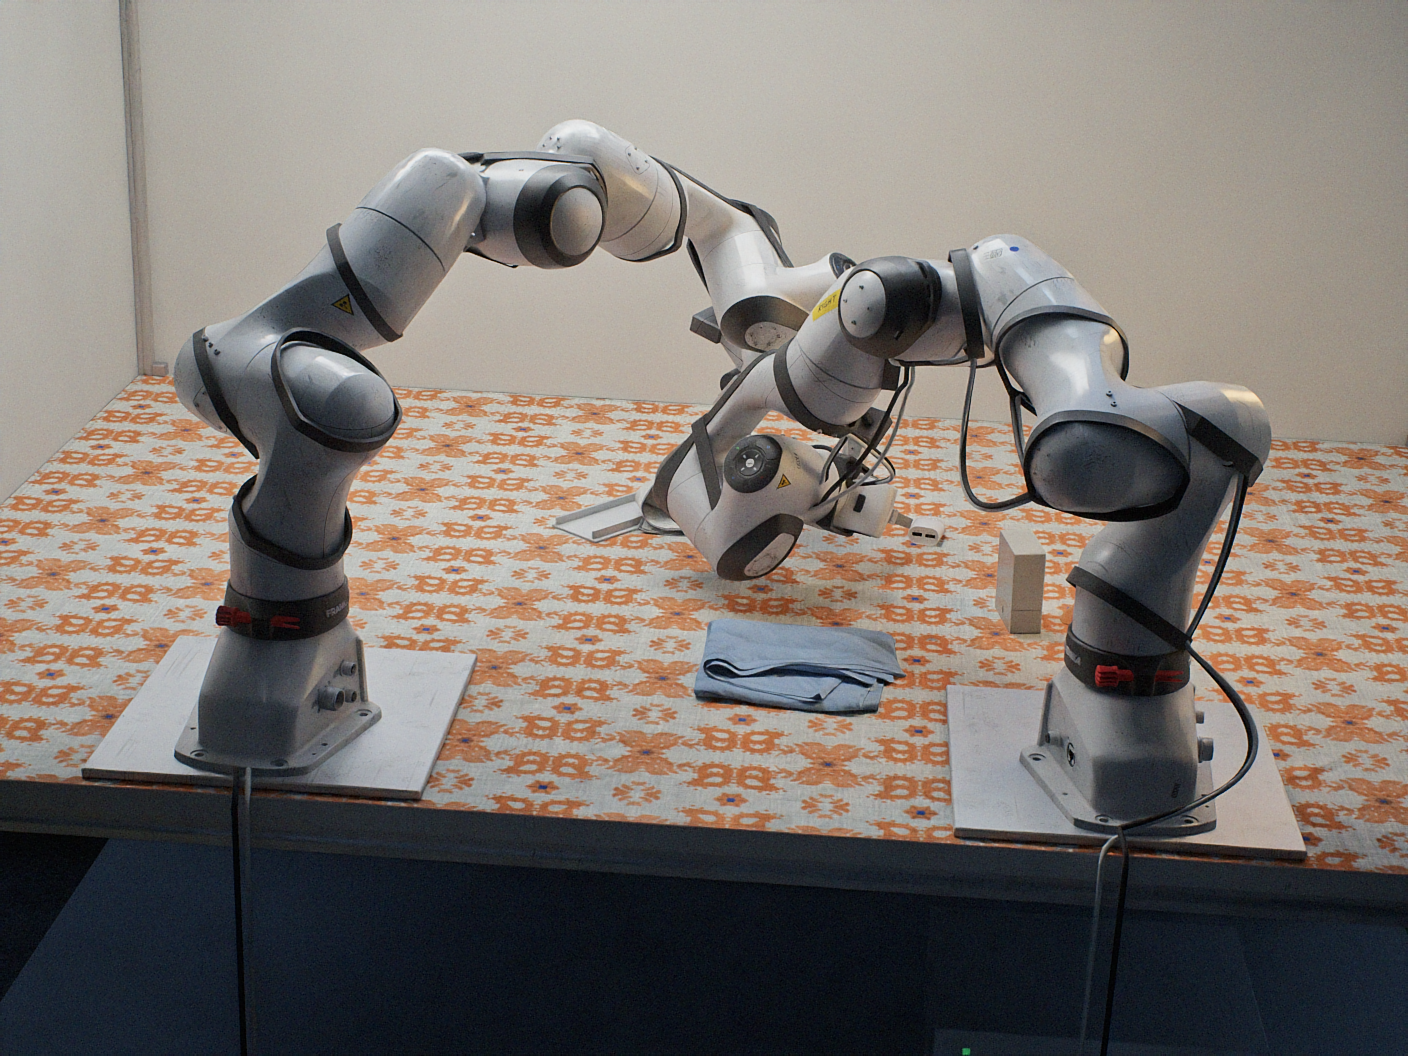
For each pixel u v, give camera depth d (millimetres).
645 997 3015
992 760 2279
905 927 3208
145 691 2353
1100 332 2193
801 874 2173
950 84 3177
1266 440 2176
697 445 2636
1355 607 2723
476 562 2750
